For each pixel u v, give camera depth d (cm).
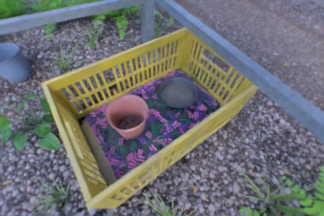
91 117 51.0
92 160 44.5
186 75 62.5
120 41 84.6
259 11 109.5
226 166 48.5
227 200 43.1
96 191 29.6
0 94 61.9
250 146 52.4
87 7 47.7
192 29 39.3
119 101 43.4
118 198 34.0
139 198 42.4
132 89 61.7
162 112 53.1
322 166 45.1
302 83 70.1
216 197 43.3
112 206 36.2
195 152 50.2
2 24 40.9
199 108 53.4
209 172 47.3
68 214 40.3
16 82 64.8
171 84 58.9
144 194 43.2
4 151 49.0
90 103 59.8
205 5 112.3
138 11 104.6
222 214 41.0
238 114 59.6
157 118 50.5
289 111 26.1
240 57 31.0
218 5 113.2
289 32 94.6
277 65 76.4
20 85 64.5
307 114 23.9
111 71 70.5
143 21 61.8
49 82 39.6
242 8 111.5
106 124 49.1
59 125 32.7
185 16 39.9
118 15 94.9
